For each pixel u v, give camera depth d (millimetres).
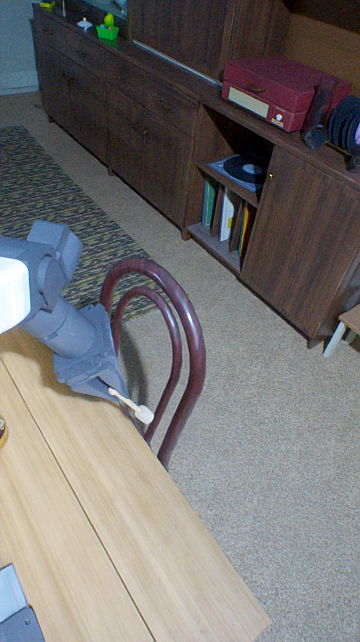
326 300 1716
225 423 1619
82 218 2496
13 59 3593
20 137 3172
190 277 2216
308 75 1701
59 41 2735
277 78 1629
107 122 2621
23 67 3676
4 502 625
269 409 1684
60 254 451
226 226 2265
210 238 2314
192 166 2130
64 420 729
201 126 1985
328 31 1768
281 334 1986
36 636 501
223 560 598
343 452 1581
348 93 1706
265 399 1716
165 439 956
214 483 1449
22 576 561
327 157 1533
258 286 2026
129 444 709
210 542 613
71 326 483
